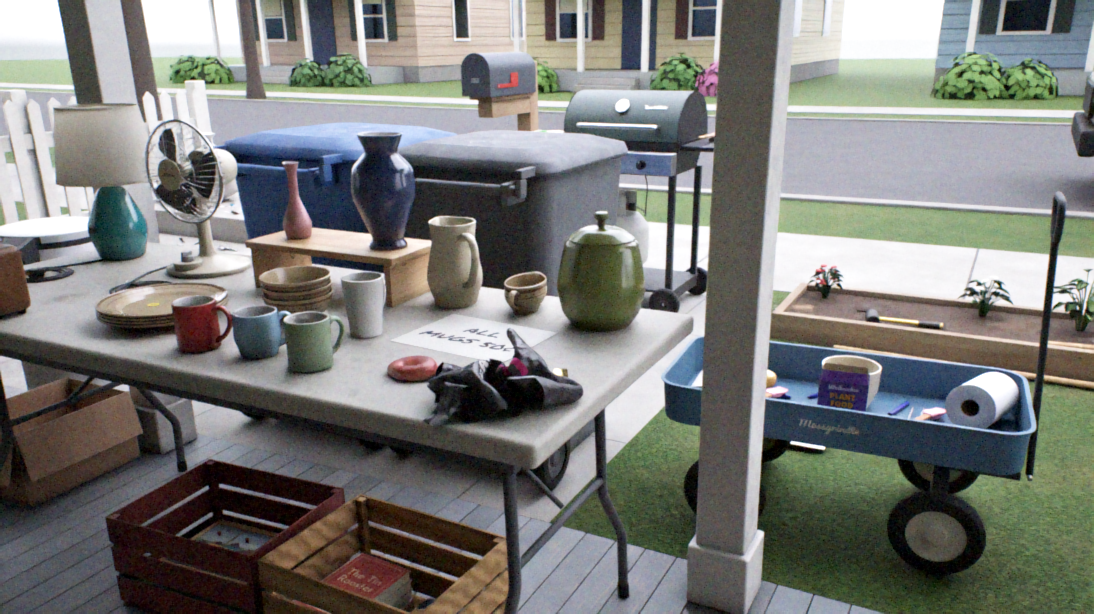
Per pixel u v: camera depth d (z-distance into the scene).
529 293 1.946
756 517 2.159
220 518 2.436
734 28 1.749
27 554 2.427
